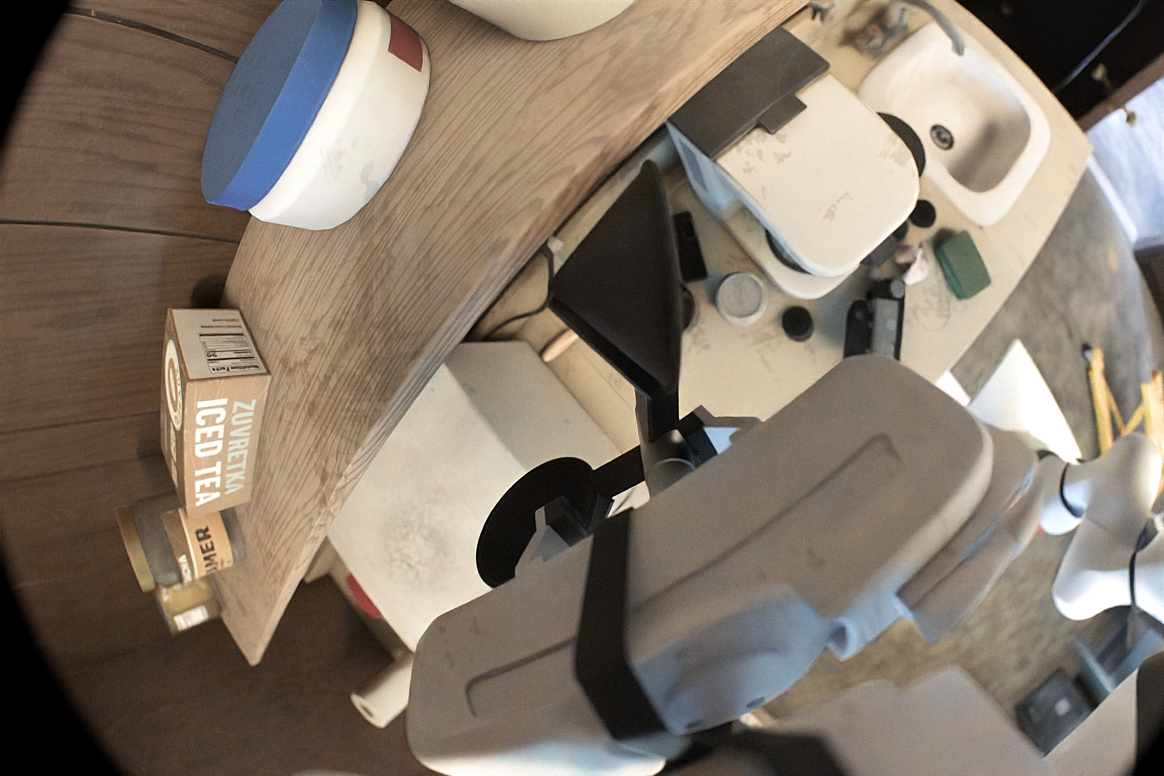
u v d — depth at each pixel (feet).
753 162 1.162
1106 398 3.046
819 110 1.089
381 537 1.728
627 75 0.439
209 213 0.588
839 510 0.309
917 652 4.208
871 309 1.733
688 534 0.372
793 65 1.063
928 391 0.335
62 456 0.333
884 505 0.276
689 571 0.335
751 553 0.325
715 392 2.110
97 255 0.333
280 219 0.467
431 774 2.189
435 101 0.521
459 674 0.332
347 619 2.987
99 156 0.230
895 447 0.321
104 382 0.474
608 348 0.543
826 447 0.365
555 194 0.471
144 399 0.648
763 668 0.262
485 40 0.495
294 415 0.644
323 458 0.620
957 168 1.990
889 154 1.036
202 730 0.903
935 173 1.689
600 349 0.537
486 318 2.084
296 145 0.370
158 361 0.652
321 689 2.178
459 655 0.358
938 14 1.176
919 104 2.021
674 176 2.117
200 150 0.467
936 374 1.775
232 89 0.368
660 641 0.241
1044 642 3.355
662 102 0.447
